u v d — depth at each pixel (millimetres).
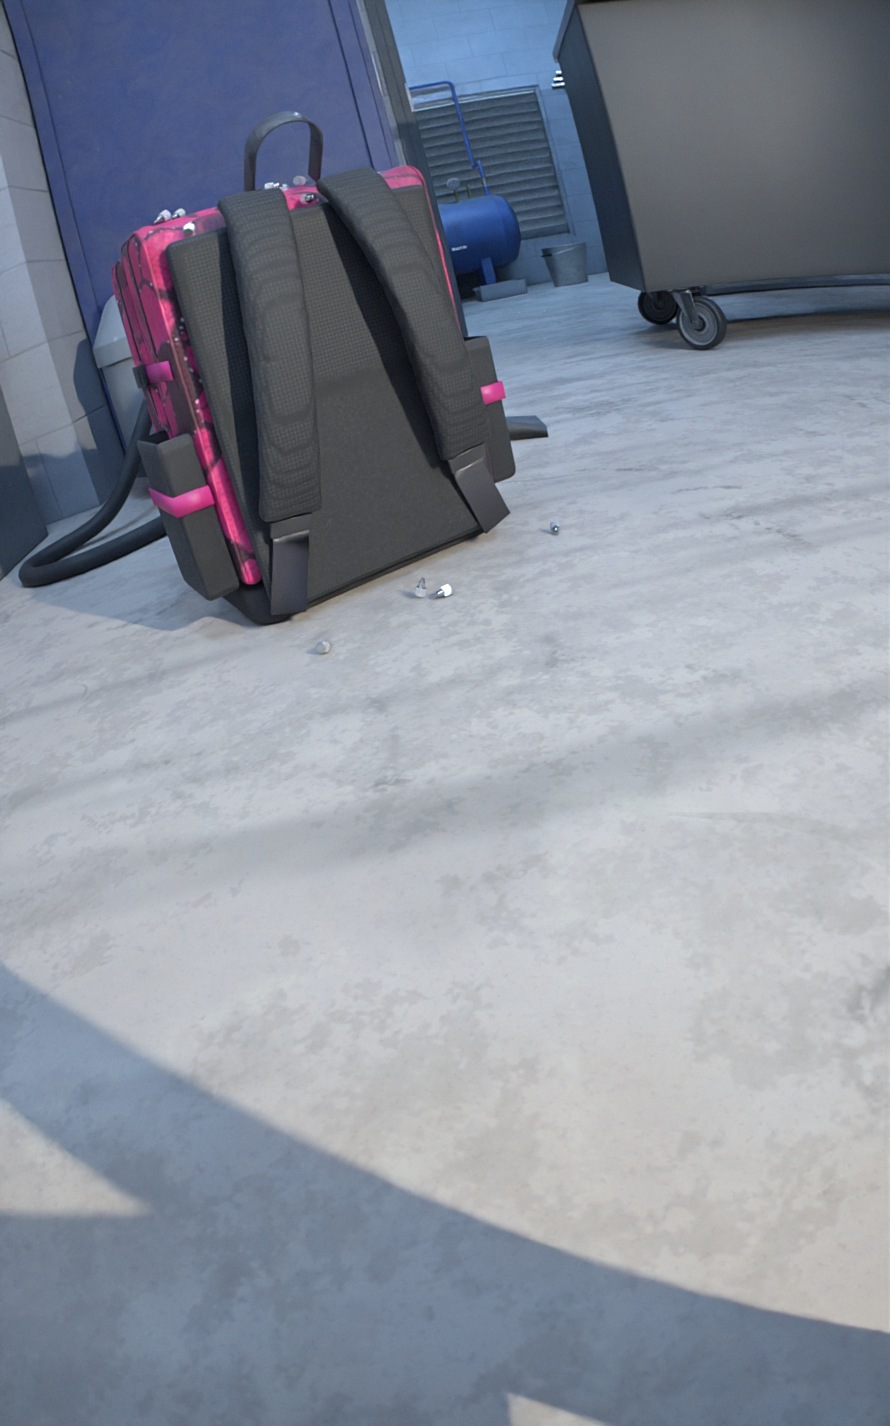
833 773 476
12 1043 426
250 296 663
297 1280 285
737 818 464
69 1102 383
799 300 2461
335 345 765
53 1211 324
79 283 1716
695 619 676
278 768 622
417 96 4656
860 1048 319
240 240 650
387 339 790
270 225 657
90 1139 361
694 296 1753
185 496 775
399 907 466
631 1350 236
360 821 543
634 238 1660
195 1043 407
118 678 851
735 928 397
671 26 1362
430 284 736
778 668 586
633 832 476
